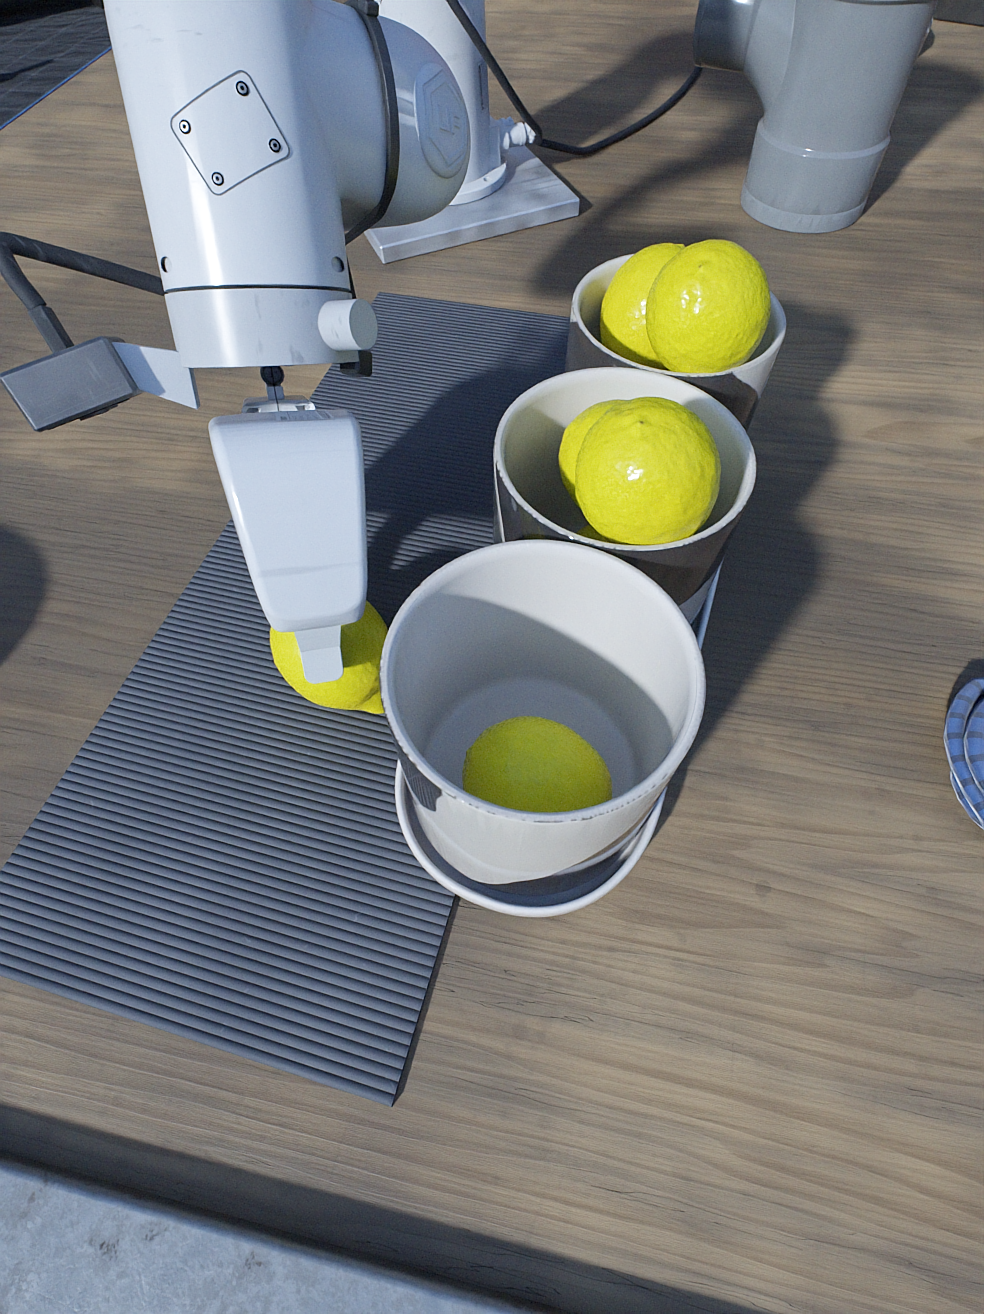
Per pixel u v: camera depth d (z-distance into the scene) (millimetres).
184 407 524
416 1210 262
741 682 383
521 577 288
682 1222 258
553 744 284
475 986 303
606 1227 258
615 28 940
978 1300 245
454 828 250
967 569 422
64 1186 259
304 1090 284
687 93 817
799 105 571
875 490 460
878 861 328
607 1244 255
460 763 342
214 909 320
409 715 288
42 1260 248
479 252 635
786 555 431
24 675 397
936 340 547
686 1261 252
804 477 468
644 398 263
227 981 303
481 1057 289
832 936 311
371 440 492
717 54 583
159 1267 246
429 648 290
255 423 237
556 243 640
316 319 268
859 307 573
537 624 321
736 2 550
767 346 373
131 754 363
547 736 286
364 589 249
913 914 315
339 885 324
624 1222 259
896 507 451
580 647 328
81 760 362
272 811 345
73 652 404
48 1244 250
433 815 258
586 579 284
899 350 541
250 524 229
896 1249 253
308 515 234
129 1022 299
